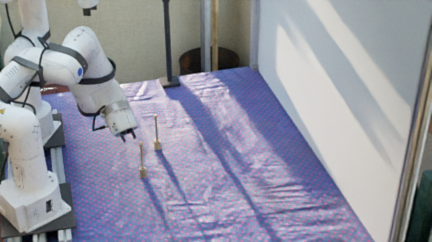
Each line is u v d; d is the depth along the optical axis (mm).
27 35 1817
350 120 1538
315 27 1665
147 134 1945
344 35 1503
